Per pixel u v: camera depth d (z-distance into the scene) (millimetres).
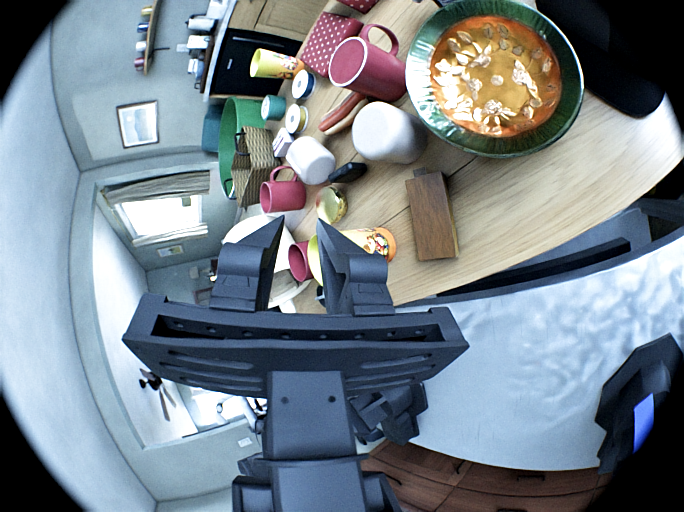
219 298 80
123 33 506
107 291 1849
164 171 1943
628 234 253
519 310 260
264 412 991
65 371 545
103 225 2002
